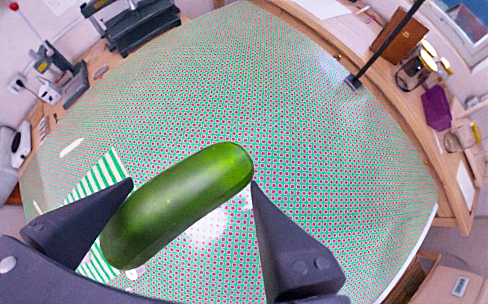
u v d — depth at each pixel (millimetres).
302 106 495
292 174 438
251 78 520
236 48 559
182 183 93
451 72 335
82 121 475
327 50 662
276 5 691
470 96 409
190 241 386
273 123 477
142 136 461
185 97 498
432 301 308
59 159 432
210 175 96
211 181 95
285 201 419
